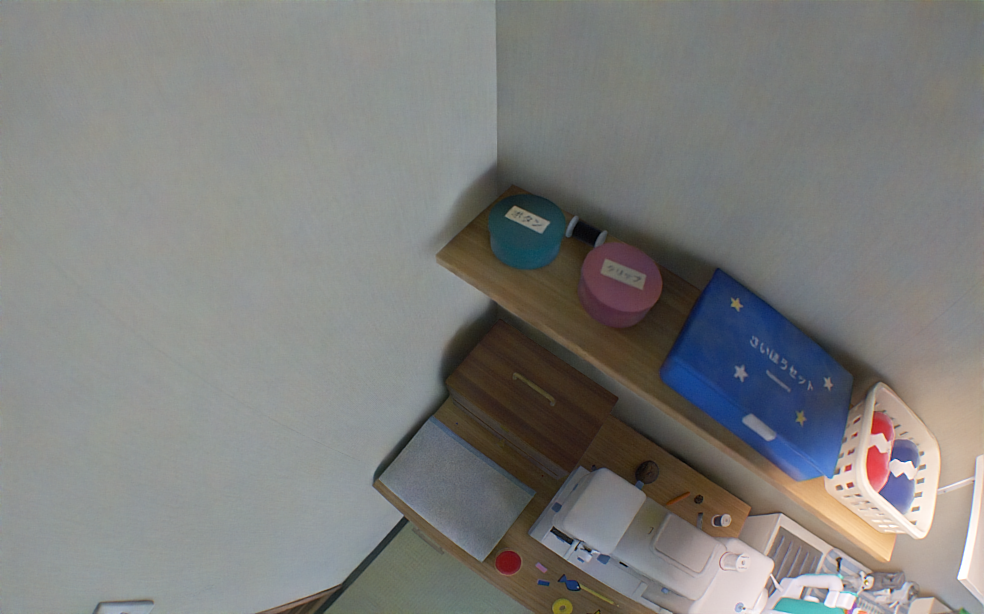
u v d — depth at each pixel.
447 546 0.692
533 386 0.680
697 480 0.734
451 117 0.380
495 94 0.415
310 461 0.522
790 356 0.312
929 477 0.197
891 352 0.247
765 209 0.292
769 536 0.584
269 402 0.378
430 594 1.158
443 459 0.783
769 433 0.276
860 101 0.151
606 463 0.775
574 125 0.384
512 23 0.322
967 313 0.138
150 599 0.274
